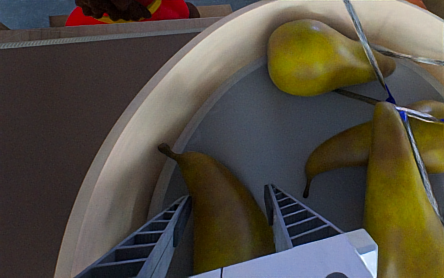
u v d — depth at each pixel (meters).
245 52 0.187
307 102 0.208
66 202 0.140
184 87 0.142
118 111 0.167
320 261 0.060
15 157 0.140
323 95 0.217
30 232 0.130
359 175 0.197
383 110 0.159
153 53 0.192
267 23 0.179
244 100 0.189
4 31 0.166
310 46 0.162
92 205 0.092
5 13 0.869
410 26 0.240
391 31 0.250
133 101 0.109
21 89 0.154
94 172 0.094
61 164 0.146
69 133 0.153
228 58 0.173
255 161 0.173
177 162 0.143
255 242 0.122
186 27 0.214
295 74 0.163
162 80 0.118
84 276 0.074
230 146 0.172
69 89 0.163
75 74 0.168
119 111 0.167
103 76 0.173
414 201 0.137
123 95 0.172
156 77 0.117
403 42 0.261
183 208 0.122
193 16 0.484
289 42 0.161
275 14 0.176
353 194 0.189
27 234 0.129
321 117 0.207
